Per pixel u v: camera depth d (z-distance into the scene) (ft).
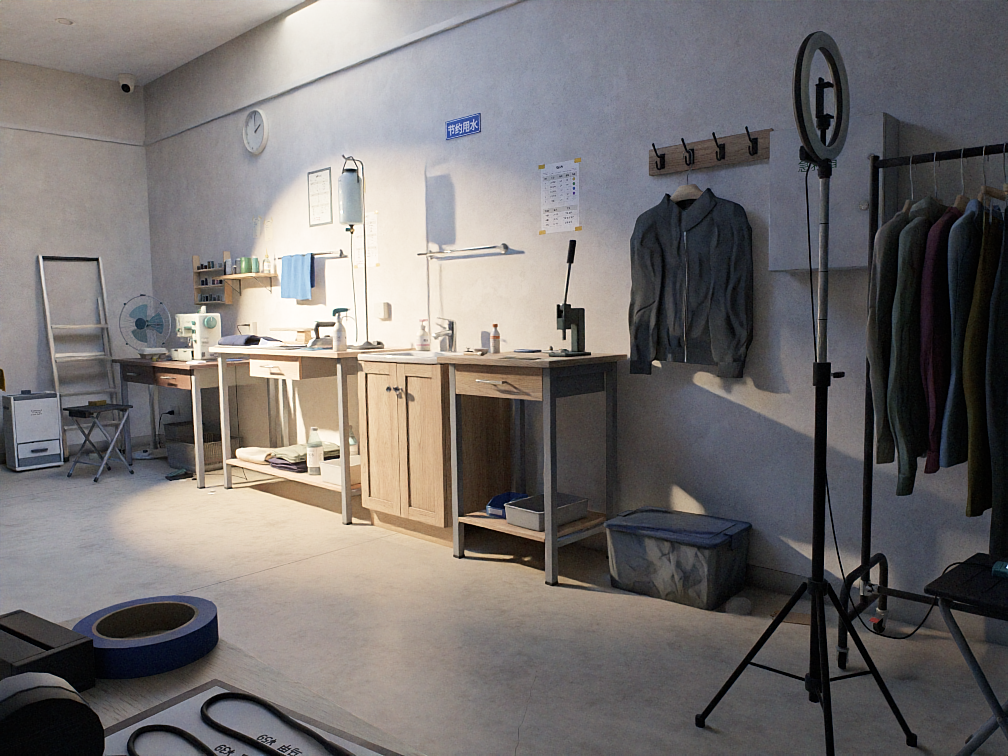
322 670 7.313
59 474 16.755
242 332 17.343
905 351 6.415
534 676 7.131
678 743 5.973
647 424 10.227
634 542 9.109
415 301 13.230
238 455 14.833
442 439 10.826
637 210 10.094
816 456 5.393
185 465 16.876
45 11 14.985
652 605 8.805
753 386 9.176
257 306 16.817
